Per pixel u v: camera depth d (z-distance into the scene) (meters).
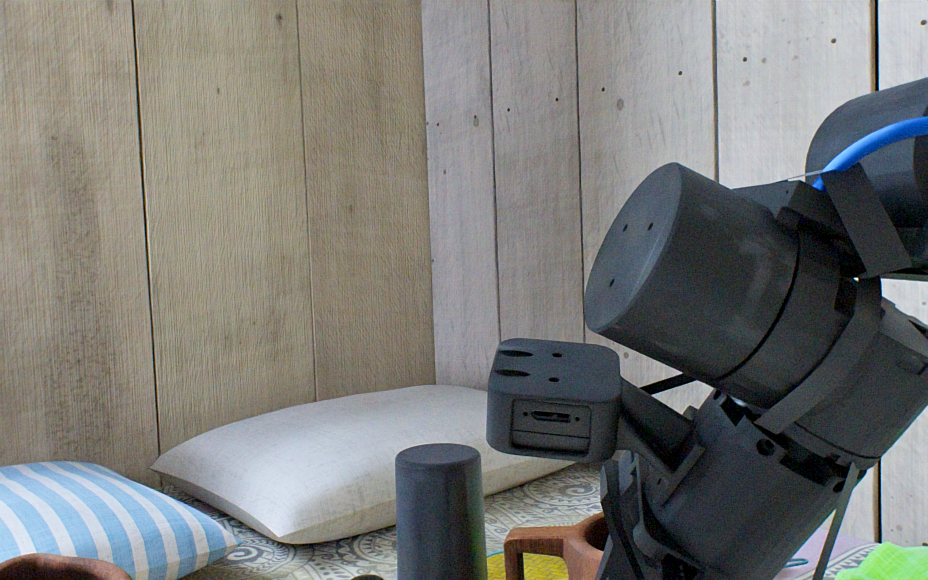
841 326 0.248
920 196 0.250
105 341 1.270
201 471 1.083
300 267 1.477
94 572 0.474
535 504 1.101
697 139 1.151
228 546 0.868
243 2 1.398
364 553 0.950
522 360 0.308
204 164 1.362
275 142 1.441
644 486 0.318
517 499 1.119
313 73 1.485
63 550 0.775
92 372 1.259
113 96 1.269
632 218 0.281
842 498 0.266
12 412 1.191
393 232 1.602
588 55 1.295
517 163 1.440
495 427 0.292
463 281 1.577
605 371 0.301
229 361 1.398
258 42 1.417
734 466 0.281
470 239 1.553
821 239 0.261
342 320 1.534
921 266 0.281
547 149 1.381
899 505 0.972
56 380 1.227
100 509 0.836
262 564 0.926
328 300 1.515
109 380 1.275
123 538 0.811
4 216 1.179
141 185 1.299
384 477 0.990
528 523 1.030
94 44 1.250
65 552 0.775
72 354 1.241
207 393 1.375
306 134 1.479
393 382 1.610
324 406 1.197
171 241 1.330
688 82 1.156
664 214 0.253
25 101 1.192
